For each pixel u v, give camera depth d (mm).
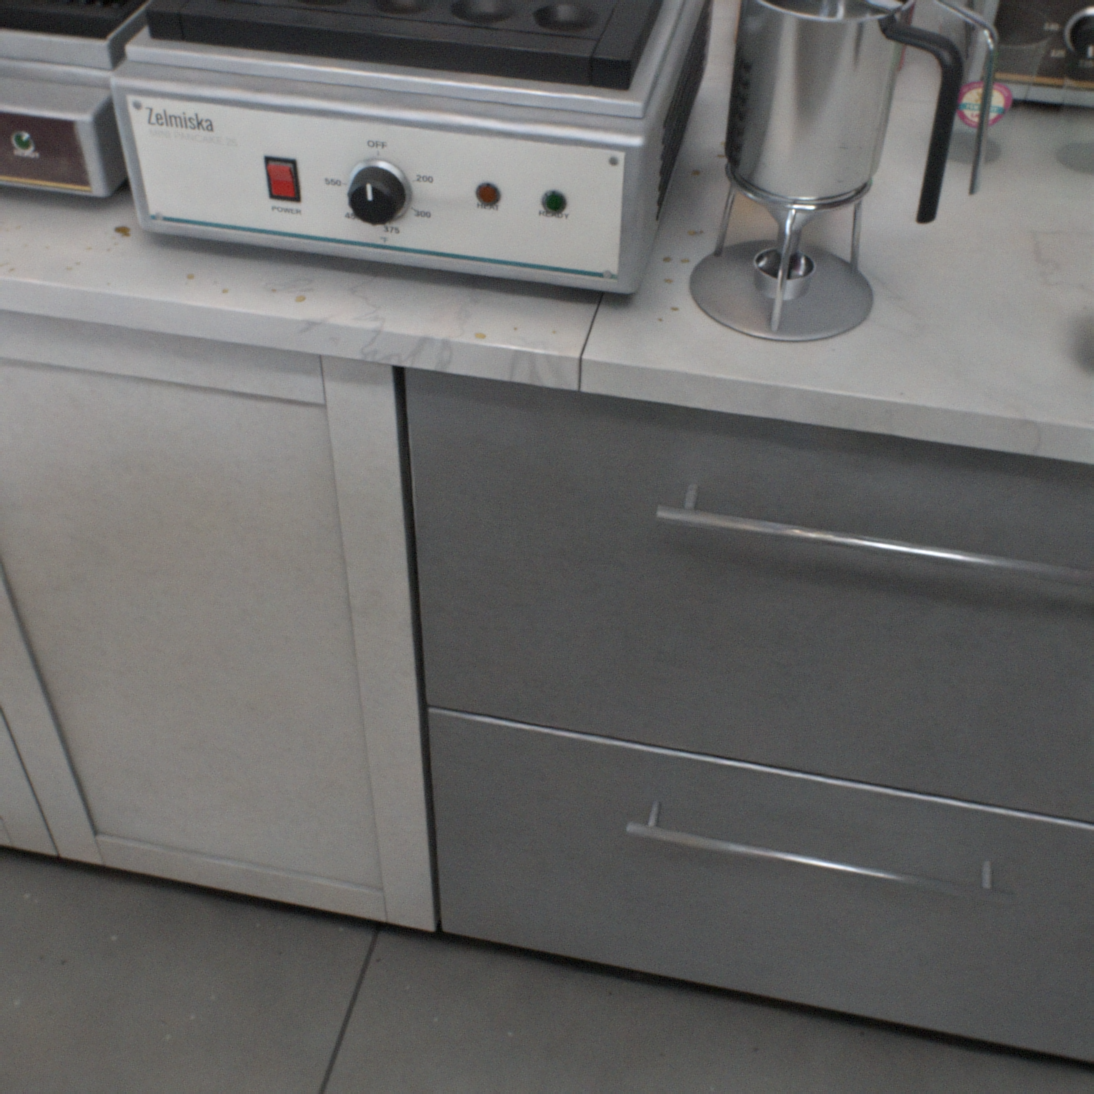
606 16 910
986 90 784
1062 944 1279
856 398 894
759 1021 1545
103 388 1068
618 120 873
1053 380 908
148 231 1027
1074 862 1195
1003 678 1065
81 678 1334
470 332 937
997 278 1001
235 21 900
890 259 1017
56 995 1553
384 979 1575
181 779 1417
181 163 940
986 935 1294
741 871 1308
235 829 1460
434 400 997
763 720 1156
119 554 1197
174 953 1594
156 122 922
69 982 1565
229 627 1233
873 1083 1494
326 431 1049
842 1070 1505
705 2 1079
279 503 1112
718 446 971
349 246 956
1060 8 1127
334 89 898
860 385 900
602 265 924
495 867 1392
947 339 941
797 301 964
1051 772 1125
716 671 1128
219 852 1498
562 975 1583
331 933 1617
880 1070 1505
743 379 904
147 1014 1538
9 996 1551
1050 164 1133
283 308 954
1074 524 951
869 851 1246
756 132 863
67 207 1051
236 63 906
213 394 1048
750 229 1046
